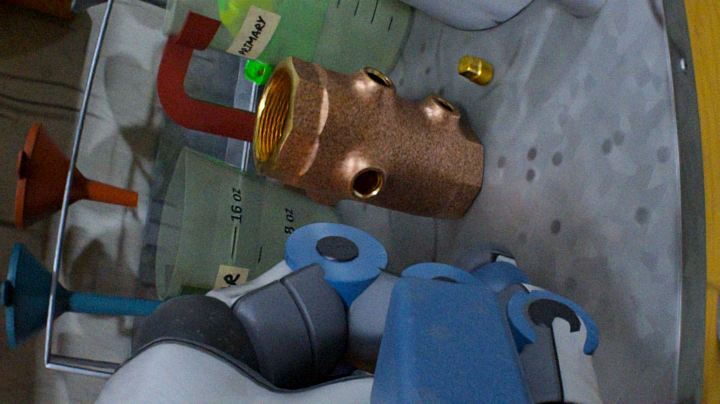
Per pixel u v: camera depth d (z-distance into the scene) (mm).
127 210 624
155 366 70
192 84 684
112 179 617
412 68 364
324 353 97
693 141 197
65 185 471
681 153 187
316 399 71
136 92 646
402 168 254
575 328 121
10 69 552
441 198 273
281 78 252
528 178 255
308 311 95
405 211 281
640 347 185
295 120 223
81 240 586
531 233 247
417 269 112
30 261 443
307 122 226
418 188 264
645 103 202
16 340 420
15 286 412
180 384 68
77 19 607
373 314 103
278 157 229
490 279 146
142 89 651
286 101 265
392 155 249
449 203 281
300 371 93
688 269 180
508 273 147
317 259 107
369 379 74
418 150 256
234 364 76
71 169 471
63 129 587
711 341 228
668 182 187
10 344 420
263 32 332
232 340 83
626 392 185
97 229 599
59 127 584
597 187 218
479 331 55
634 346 187
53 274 450
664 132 192
